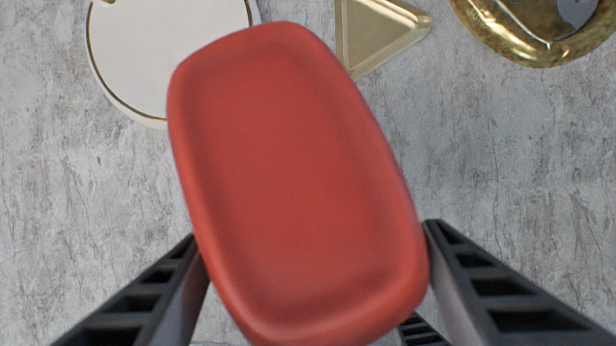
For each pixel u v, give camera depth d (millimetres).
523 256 362
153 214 394
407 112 368
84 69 396
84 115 397
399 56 367
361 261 72
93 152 398
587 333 57
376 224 74
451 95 363
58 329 407
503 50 350
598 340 55
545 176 358
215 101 88
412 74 366
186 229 391
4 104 405
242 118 85
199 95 89
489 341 57
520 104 358
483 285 72
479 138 362
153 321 67
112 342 70
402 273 69
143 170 393
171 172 391
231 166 82
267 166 81
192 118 87
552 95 355
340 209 76
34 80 401
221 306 390
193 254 86
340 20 351
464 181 365
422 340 261
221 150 84
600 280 356
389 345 376
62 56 398
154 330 65
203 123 86
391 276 70
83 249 402
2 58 404
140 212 395
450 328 73
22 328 411
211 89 89
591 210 355
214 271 74
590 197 355
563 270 359
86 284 402
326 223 75
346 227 74
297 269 73
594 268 356
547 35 350
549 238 359
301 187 78
